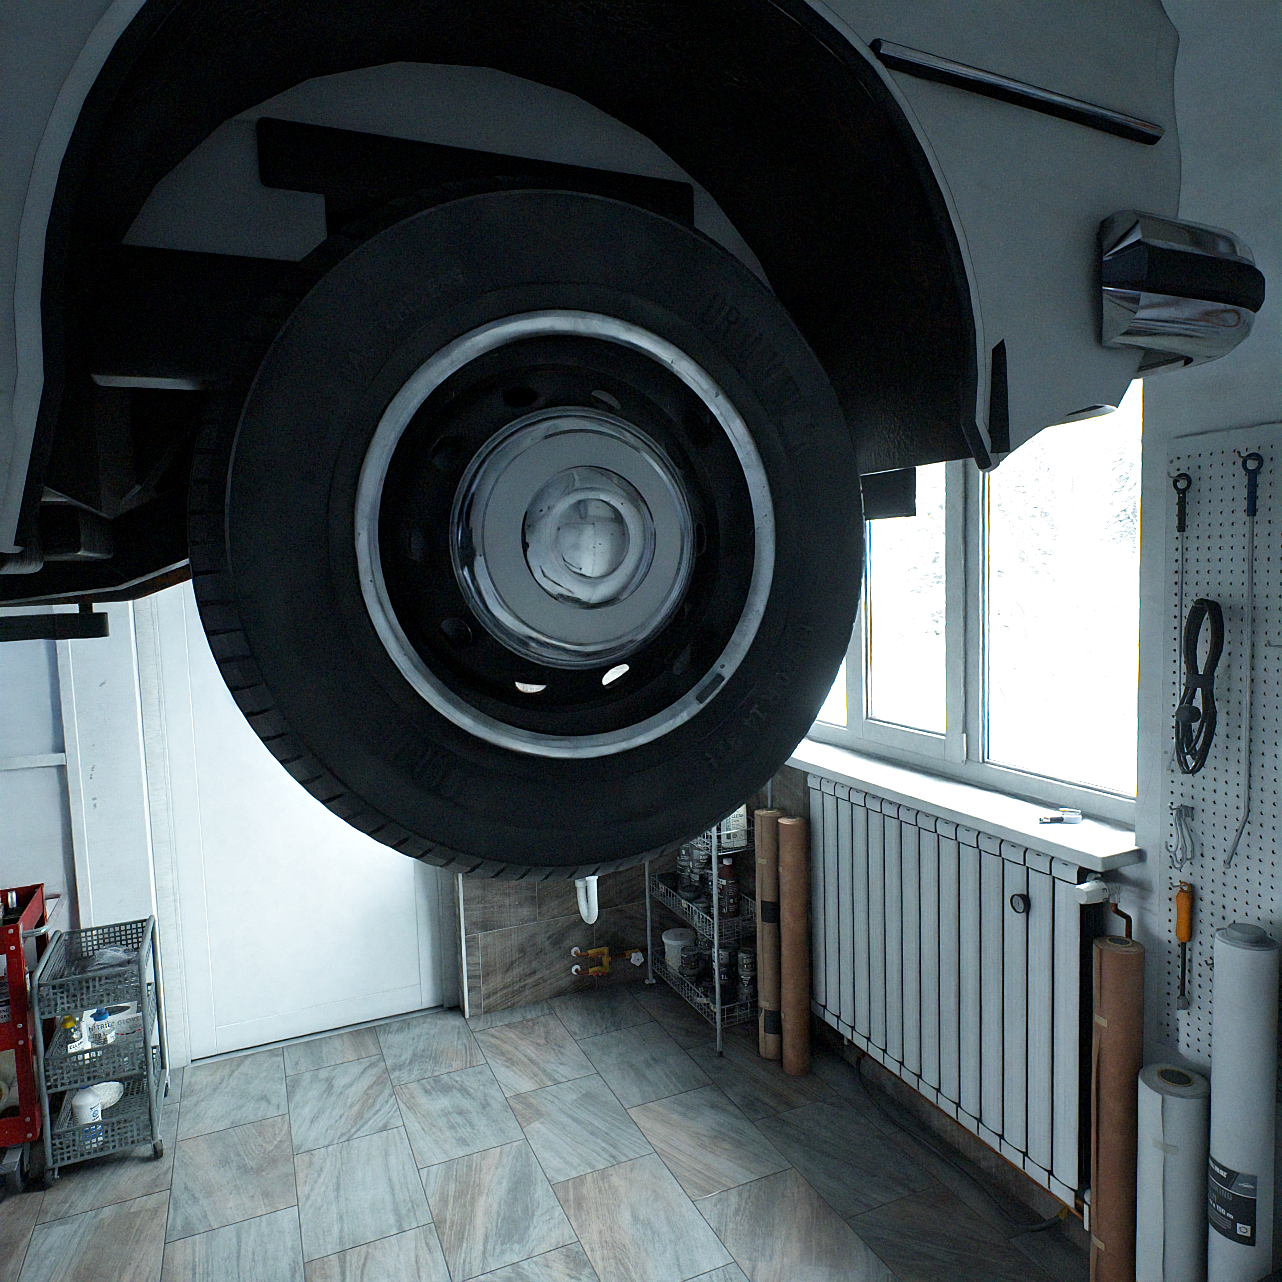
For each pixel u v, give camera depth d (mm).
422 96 951
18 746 3077
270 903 3558
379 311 703
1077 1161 2285
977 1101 2589
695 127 1000
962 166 848
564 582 777
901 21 814
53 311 558
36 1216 2677
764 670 875
